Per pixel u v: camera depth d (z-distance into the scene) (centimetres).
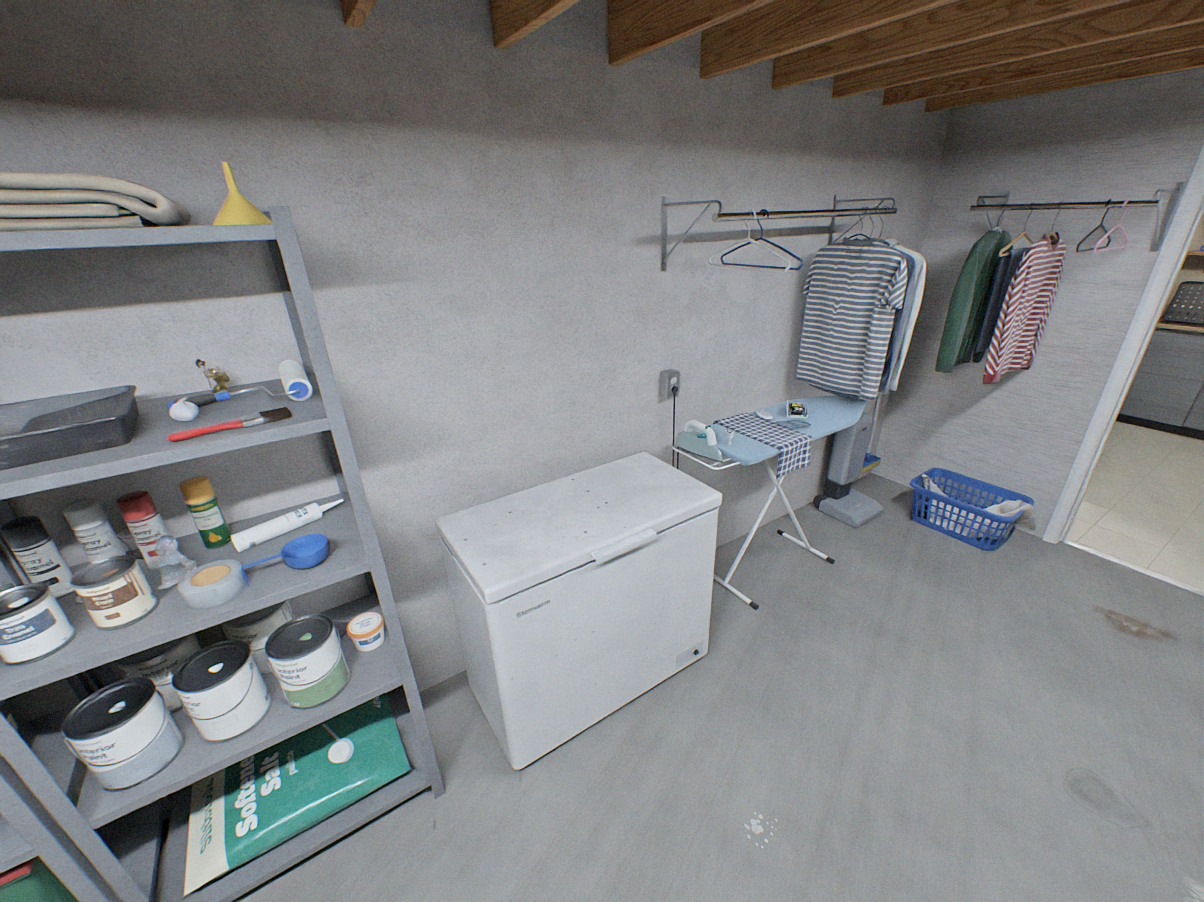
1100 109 235.9
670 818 166.5
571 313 192.9
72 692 144.8
